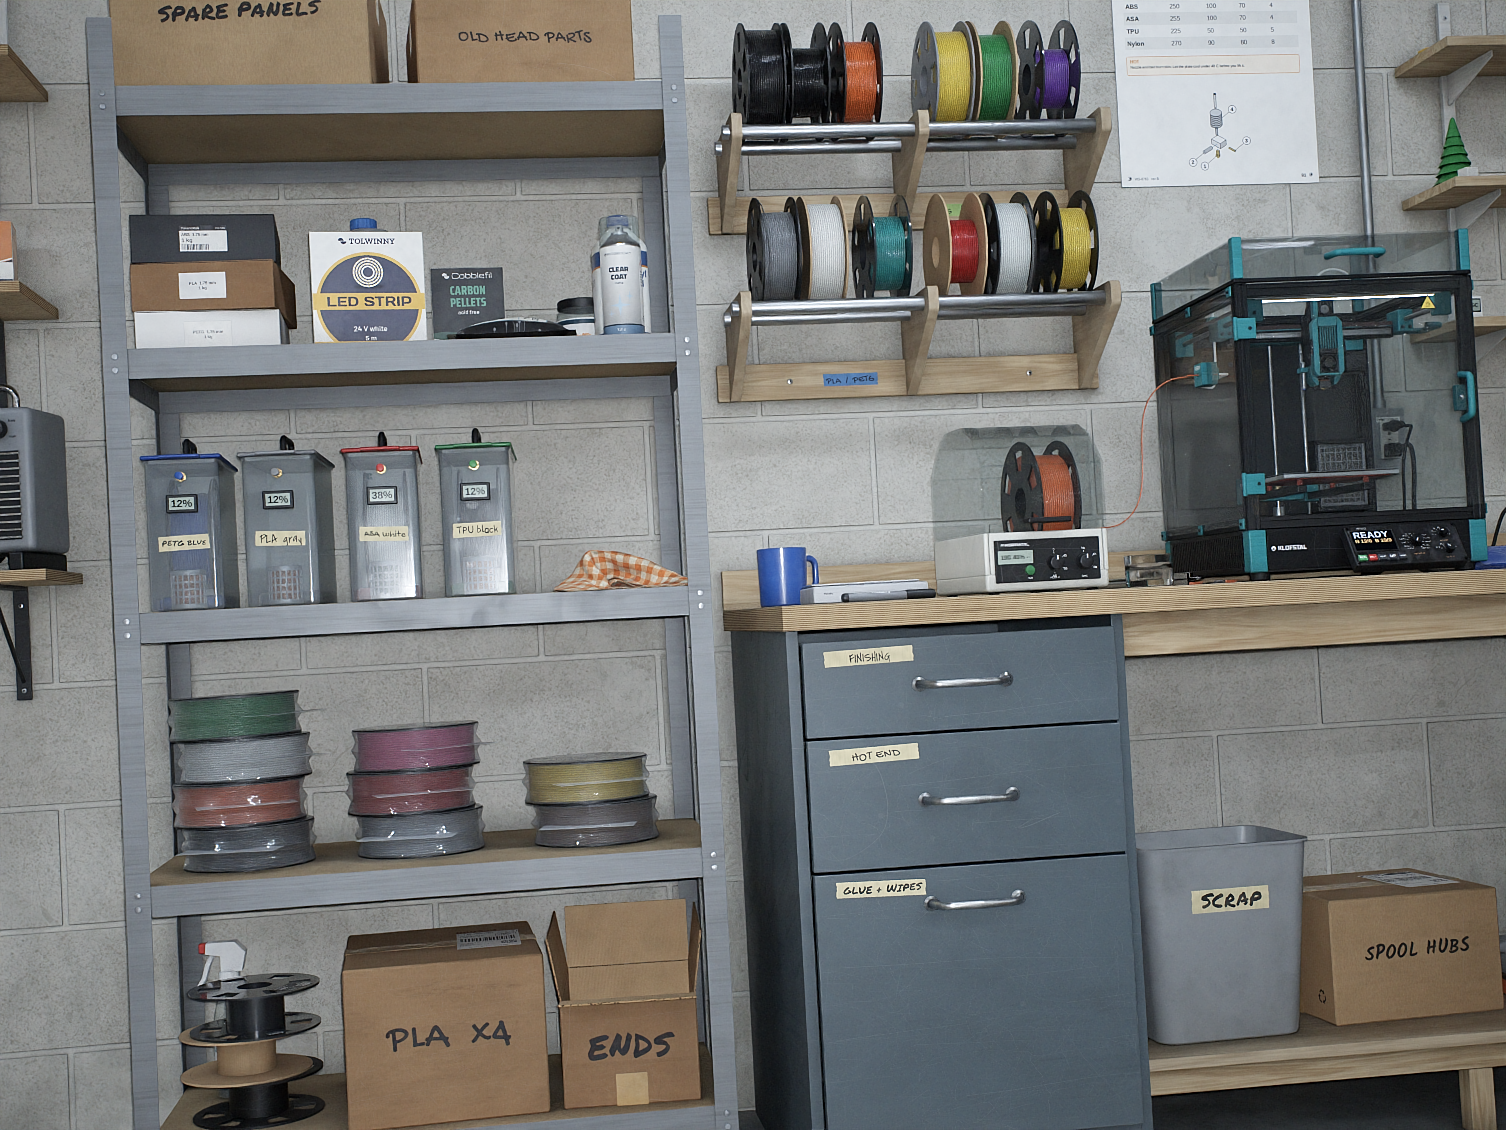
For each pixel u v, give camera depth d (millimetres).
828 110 3155
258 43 2825
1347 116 3493
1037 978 2668
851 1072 2627
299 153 3159
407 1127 2798
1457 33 3529
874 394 3333
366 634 3216
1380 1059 2917
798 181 3347
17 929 3126
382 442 2951
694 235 3318
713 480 3307
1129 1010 2685
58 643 3147
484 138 3122
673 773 3269
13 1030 3116
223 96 2779
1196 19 3457
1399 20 3514
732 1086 2828
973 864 2667
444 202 3260
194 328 2878
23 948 3123
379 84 2811
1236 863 2936
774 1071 2995
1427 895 3045
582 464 3277
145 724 3161
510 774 3245
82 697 3149
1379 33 3508
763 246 3104
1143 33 3442
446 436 3246
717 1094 2825
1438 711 3477
